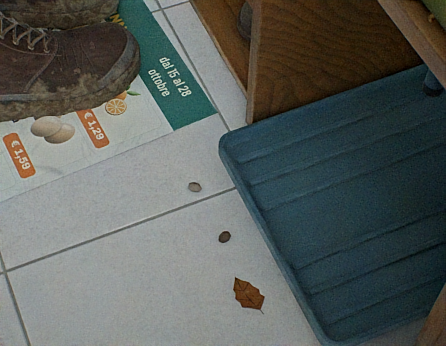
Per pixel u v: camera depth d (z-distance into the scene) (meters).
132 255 0.939
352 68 1.019
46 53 0.996
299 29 0.917
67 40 1.023
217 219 0.967
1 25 0.962
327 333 0.875
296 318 0.899
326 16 0.919
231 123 1.045
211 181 0.996
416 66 1.062
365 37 0.980
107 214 0.969
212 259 0.938
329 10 0.913
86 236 0.952
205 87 1.079
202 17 1.086
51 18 1.109
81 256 0.938
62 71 1.007
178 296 0.912
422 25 0.572
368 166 0.988
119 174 1.000
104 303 0.906
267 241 0.925
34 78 0.998
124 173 1.001
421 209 0.961
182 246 0.947
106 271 0.928
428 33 0.567
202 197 0.984
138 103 1.060
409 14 0.578
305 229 0.944
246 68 1.037
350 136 1.018
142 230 0.958
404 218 0.954
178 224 0.963
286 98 1.010
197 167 1.007
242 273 0.928
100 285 0.918
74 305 0.905
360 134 1.020
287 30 0.909
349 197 0.969
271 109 1.016
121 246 0.946
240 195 0.967
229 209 0.975
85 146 1.022
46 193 0.984
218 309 0.904
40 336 0.885
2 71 0.981
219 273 0.928
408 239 0.939
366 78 1.049
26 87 1.002
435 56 0.561
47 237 0.951
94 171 1.002
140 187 0.990
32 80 0.999
